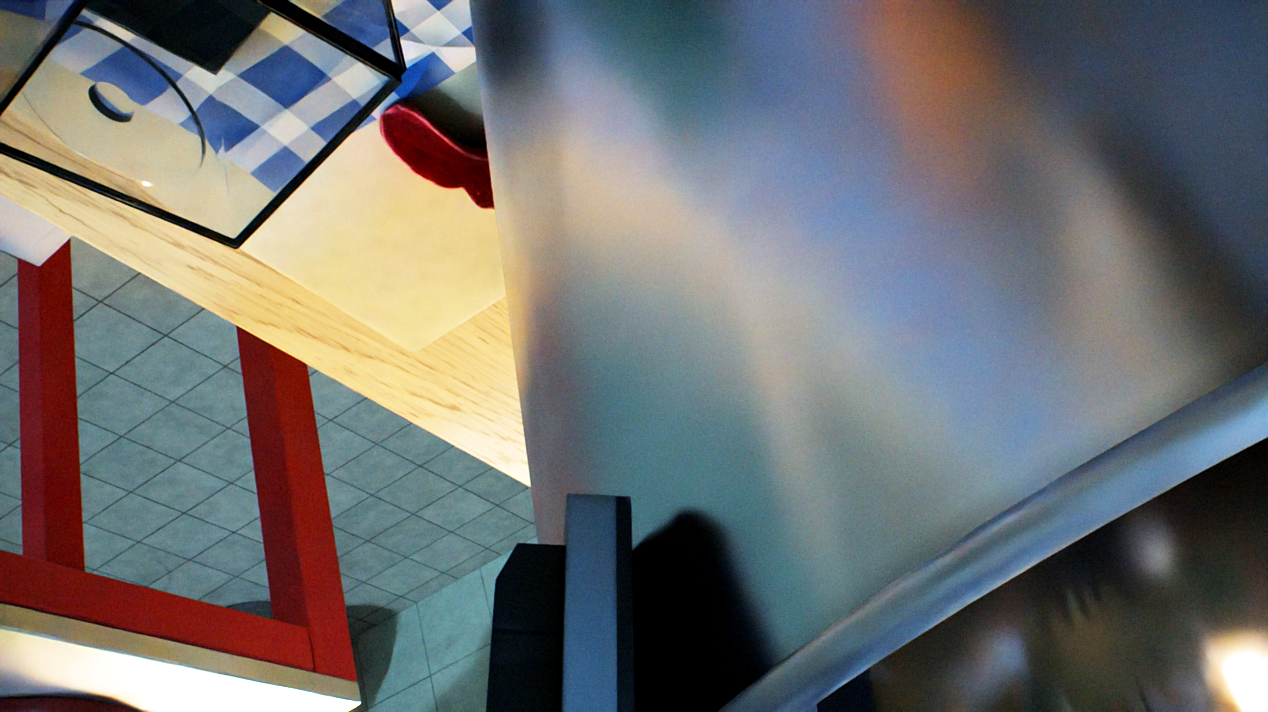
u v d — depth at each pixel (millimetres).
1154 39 118
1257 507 335
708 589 135
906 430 119
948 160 126
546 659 130
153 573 2137
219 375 1784
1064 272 113
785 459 129
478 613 2385
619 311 162
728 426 137
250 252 496
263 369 991
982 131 124
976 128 125
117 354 1694
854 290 128
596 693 124
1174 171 111
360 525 2192
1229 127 110
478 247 528
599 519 138
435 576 2403
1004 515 104
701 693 133
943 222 123
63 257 1277
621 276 163
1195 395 102
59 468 1142
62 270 1267
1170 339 105
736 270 142
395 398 612
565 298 178
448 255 527
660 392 150
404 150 464
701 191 151
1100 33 121
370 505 2151
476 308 559
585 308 171
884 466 119
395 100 453
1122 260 110
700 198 151
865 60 138
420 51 439
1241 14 115
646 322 155
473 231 520
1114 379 107
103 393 1747
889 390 121
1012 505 109
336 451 2002
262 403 979
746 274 141
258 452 964
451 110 466
